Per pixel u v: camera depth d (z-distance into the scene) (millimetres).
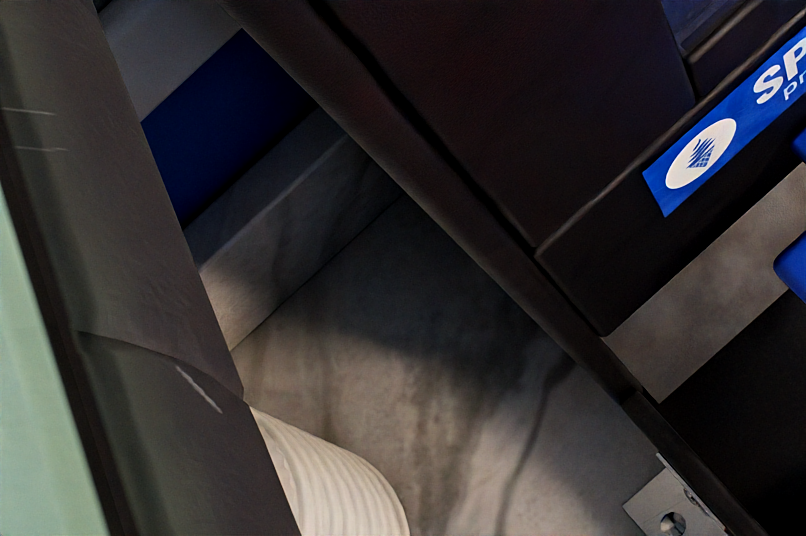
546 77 279
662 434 458
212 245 497
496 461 508
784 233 473
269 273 526
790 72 355
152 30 406
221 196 501
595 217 345
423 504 512
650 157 340
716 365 479
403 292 536
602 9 274
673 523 480
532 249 341
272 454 419
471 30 250
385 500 500
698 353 479
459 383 520
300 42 222
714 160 366
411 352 529
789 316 476
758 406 471
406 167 271
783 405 469
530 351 515
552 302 368
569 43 275
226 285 513
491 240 318
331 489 448
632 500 488
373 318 537
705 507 456
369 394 530
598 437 499
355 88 241
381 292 539
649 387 480
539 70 276
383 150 261
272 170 498
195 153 480
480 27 251
